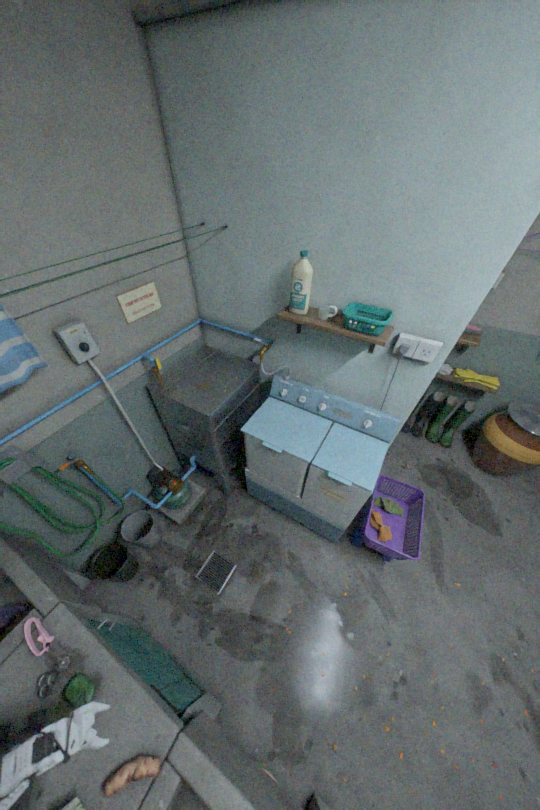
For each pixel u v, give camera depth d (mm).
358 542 1745
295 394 1536
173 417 1551
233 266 1322
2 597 1136
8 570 977
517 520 1903
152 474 1769
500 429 1915
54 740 512
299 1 697
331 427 1447
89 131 883
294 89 807
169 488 1722
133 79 930
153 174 1112
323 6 682
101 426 1374
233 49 819
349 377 1398
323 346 1356
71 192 905
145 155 1057
